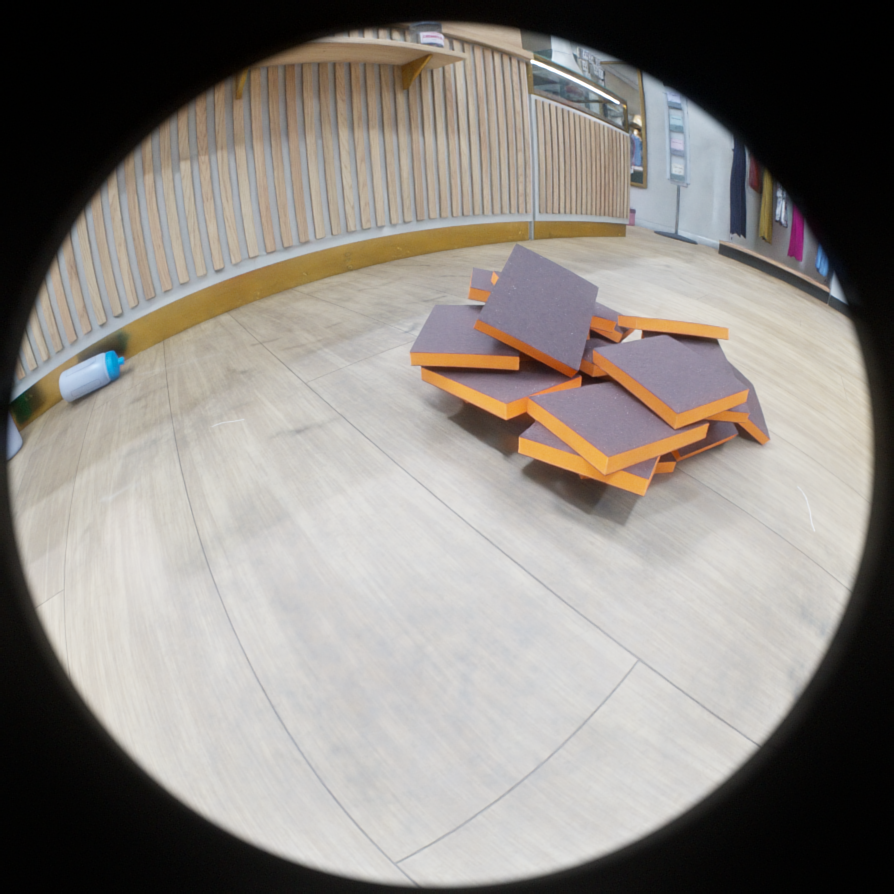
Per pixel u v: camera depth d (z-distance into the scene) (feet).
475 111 3.040
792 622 0.586
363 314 2.264
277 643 0.715
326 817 0.419
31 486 1.148
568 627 0.724
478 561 0.877
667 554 0.833
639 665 0.627
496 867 0.336
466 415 1.337
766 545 0.789
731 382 0.850
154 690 0.570
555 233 4.887
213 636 0.711
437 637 0.732
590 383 1.299
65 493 1.102
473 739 0.556
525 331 1.063
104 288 1.901
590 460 0.800
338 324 2.159
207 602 0.783
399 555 0.901
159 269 2.158
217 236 2.355
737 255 6.256
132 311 2.184
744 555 0.782
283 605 0.792
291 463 1.185
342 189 2.831
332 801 0.448
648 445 0.776
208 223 2.239
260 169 2.244
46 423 1.714
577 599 0.774
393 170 2.976
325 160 2.540
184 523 0.988
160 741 0.472
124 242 1.816
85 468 1.236
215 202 2.199
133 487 1.123
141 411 1.585
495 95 3.008
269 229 2.618
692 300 2.629
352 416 1.371
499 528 0.949
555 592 0.795
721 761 0.399
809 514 0.833
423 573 0.859
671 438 0.801
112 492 1.103
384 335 1.955
